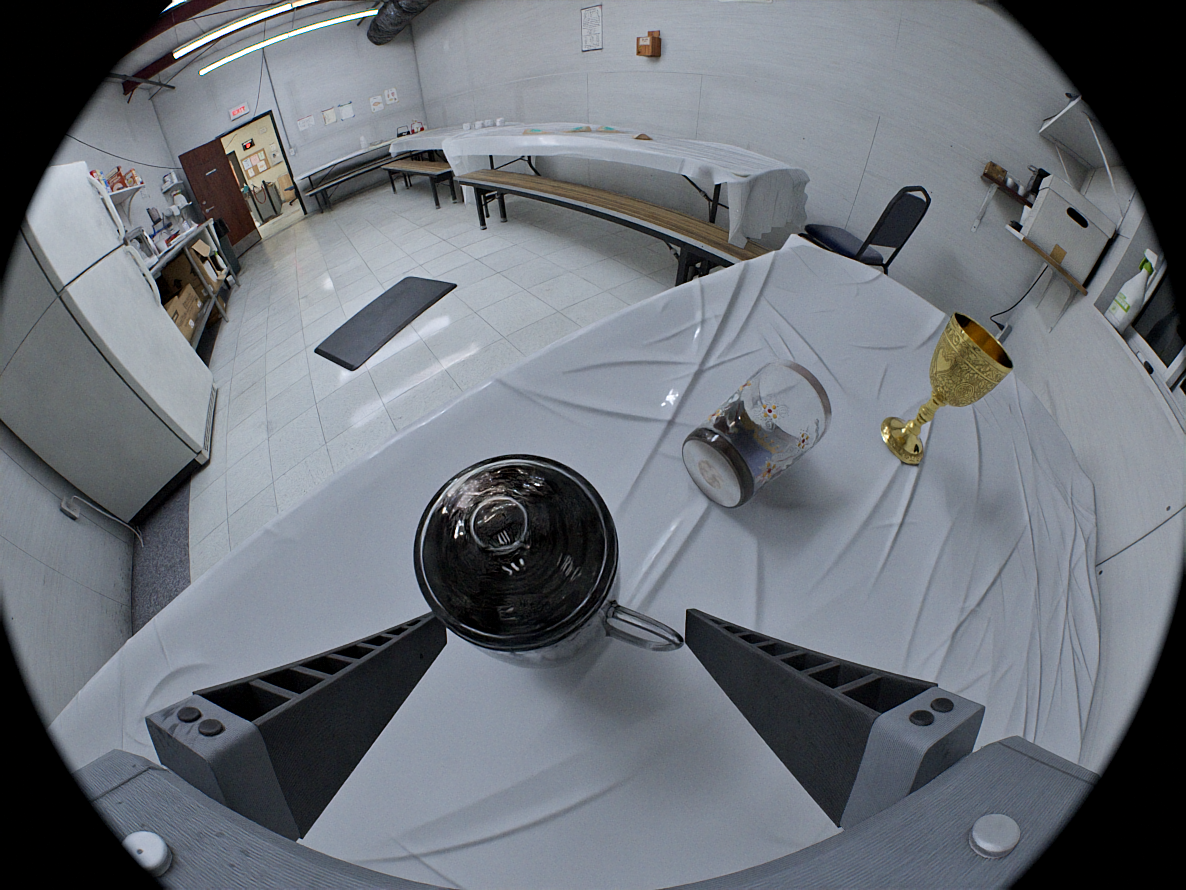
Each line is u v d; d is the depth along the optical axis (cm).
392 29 227.2
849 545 24.5
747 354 37.7
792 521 26.2
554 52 203.6
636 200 156.7
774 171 111.2
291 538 24.4
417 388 140.6
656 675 20.3
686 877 11.6
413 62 336.6
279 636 20.2
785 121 137.3
